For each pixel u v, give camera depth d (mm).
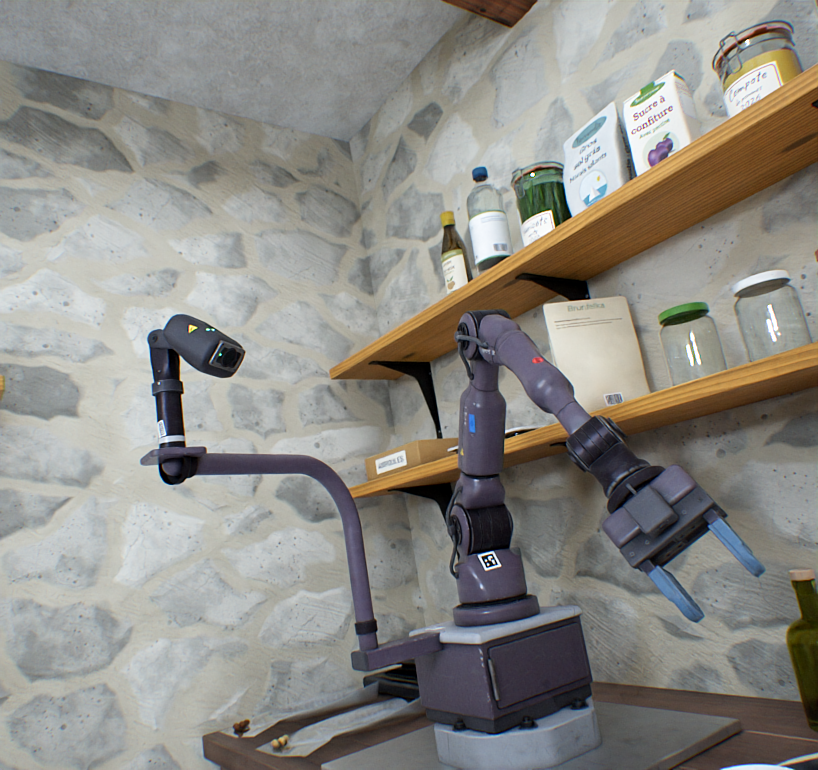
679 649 1187
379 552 1782
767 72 902
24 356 1435
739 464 1097
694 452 1161
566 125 1391
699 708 1061
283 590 1611
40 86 1612
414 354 1683
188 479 1557
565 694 965
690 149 939
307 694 1576
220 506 1581
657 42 1216
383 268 1959
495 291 1326
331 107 1935
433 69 1758
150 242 1660
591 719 919
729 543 587
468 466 1001
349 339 1912
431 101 1766
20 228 1500
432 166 1764
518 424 1510
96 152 1645
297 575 1640
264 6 1548
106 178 1642
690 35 1163
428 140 1778
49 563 1359
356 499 1786
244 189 1852
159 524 1495
